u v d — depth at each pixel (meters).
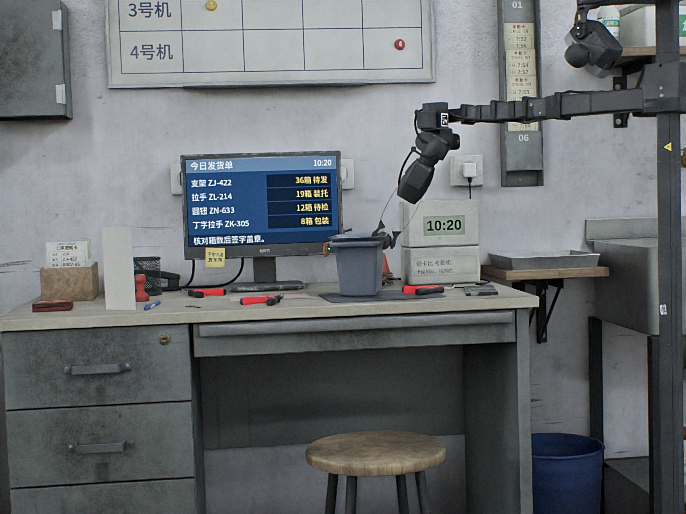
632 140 2.910
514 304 2.268
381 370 2.830
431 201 2.609
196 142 2.769
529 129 2.829
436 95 2.837
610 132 2.901
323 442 2.176
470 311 2.270
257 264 2.694
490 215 2.875
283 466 2.851
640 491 2.977
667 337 2.033
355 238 2.339
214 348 2.209
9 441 2.171
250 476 2.842
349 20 2.785
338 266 2.368
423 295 2.345
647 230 2.919
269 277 2.700
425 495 2.069
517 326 2.305
